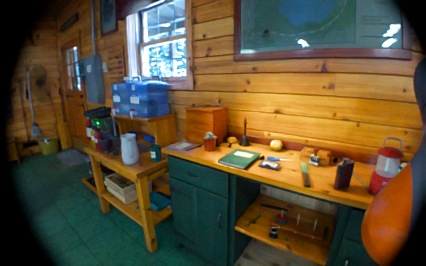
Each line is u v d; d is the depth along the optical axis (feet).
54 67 11.042
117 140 5.859
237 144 4.301
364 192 2.320
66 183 7.641
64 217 5.552
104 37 7.239
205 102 5.026
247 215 3.835
